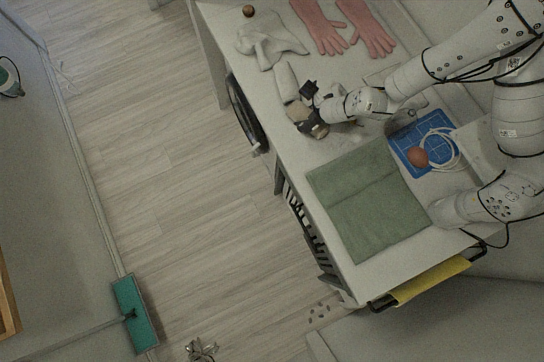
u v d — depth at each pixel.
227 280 1.778
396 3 1.038
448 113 1.031
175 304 1.751
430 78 0.565
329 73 1.078
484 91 0.898
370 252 0.913
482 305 1.060
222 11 1.155
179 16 2.241
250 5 1.119
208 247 1.826
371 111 0.687
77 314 1.229
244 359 1.673
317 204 0.965
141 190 1.921
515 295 1.016
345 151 1.006
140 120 2.040
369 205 0.952
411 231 0.926
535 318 0.844
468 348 0.862
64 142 1.827
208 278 1.783
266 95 1.062
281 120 1.038
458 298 1.209
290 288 1.759
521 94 0.511
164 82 2.107
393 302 0.939
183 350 1.691
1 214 1.087
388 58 1.088
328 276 1.576
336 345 1.354
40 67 1.986
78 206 1.640
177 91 2.087
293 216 1.831
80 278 1.361
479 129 0.835
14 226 1.121
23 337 0.940
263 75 1.082
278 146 1.015
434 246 0.925
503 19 0.433
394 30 1.103
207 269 1.795
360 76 1.072
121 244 1.842
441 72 0.545
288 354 1.674
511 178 0.654
